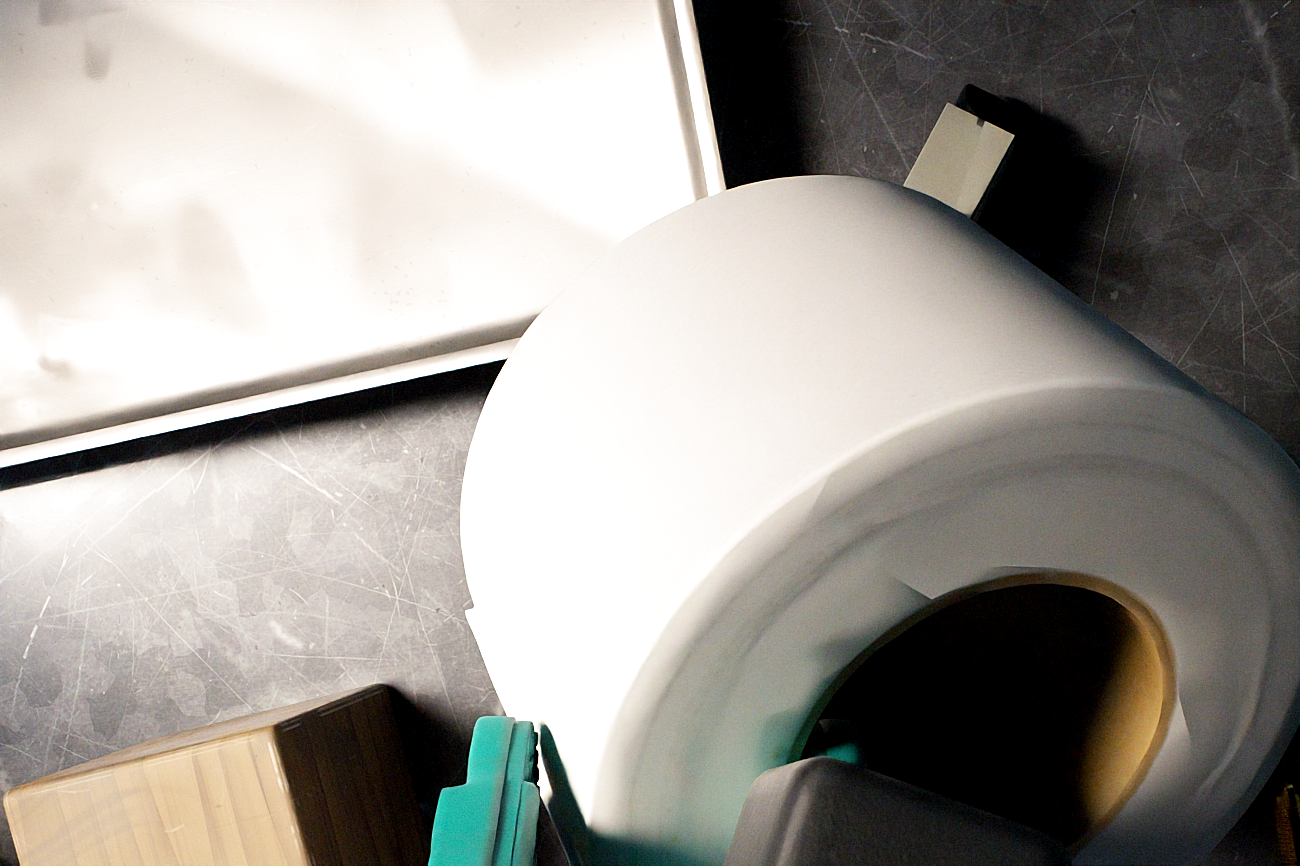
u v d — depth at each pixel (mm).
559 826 294
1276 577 280
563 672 271
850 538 243
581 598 268
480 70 473
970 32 444
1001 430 240
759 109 458
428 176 479
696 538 245
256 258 493
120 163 500
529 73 470
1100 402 244
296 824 415
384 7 477
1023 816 316
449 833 249
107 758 461
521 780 263
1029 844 118
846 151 454
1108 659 305
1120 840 309
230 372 499
